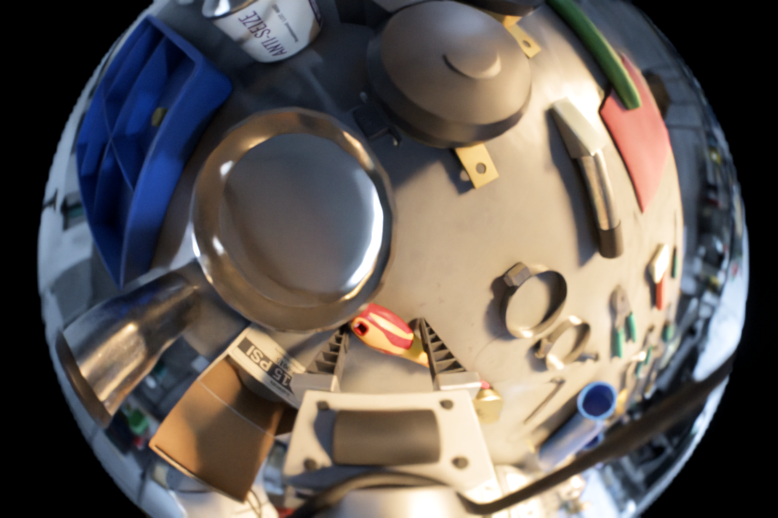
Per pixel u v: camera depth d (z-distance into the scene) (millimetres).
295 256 147
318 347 190
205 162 95
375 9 61
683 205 1017
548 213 155
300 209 137
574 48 97
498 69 69
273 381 156
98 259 970
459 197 150
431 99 77
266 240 142
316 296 154
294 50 99
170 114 72
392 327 151
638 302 203
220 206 125
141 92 67
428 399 94
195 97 83
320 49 107
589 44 83
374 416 76
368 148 100
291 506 659
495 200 151
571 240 164
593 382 242
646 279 190
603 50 75
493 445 294
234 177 121
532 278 175
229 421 154
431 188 147
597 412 225
